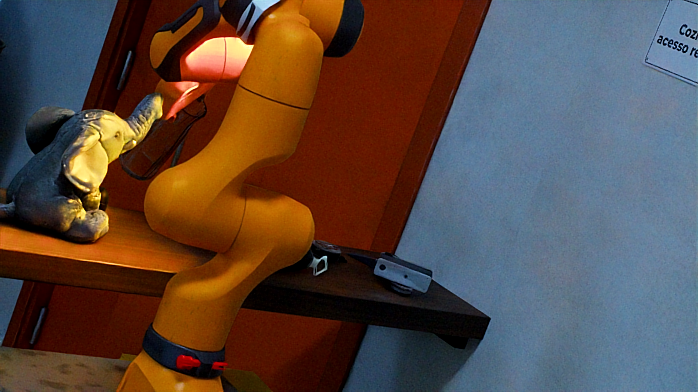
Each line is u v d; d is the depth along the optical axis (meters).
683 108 2.613
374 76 3.382
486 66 3.133
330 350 3.432
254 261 2.143
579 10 2.955
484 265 3.045
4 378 2.183
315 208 3.457
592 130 2.843
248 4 2.116
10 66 4.847
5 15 4.931
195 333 2.147
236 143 2.096
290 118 2.096
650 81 2.718
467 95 3.164
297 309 2.701
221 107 3.594
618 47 2.835
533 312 2.869
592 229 2.764
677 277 2.515
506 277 2.985
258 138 2.090
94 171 2.461
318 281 2.796
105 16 4.421
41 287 4.466
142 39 4.317
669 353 2.487
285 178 3.499
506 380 2.896
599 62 2.879
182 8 4.176
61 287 4.450
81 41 4.510
